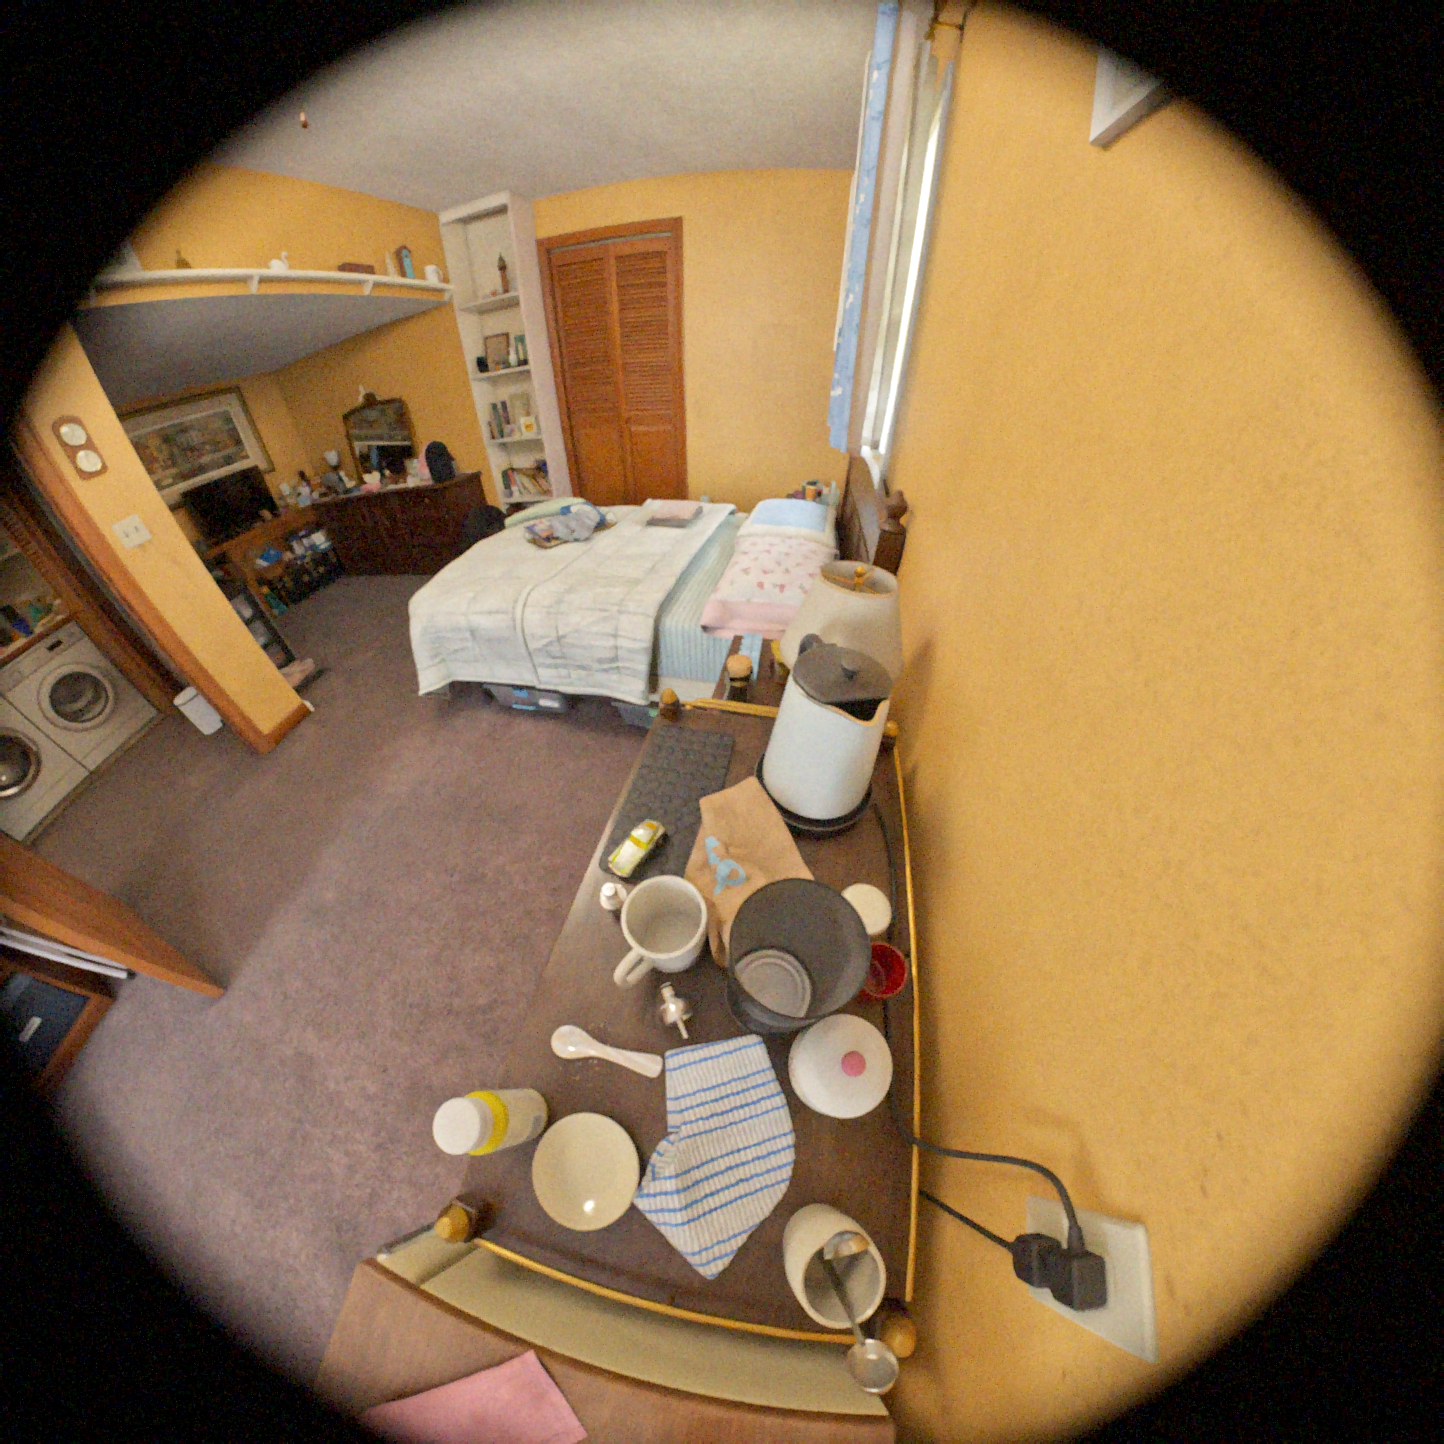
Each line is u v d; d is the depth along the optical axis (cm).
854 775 47.7
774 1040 36.6
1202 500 16.6
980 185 40.6
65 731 118.3
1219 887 14.4
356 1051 81.5
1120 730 23.6
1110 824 23.3
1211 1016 12.7
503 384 250.0
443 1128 20.3
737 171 143.1
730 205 157.5
